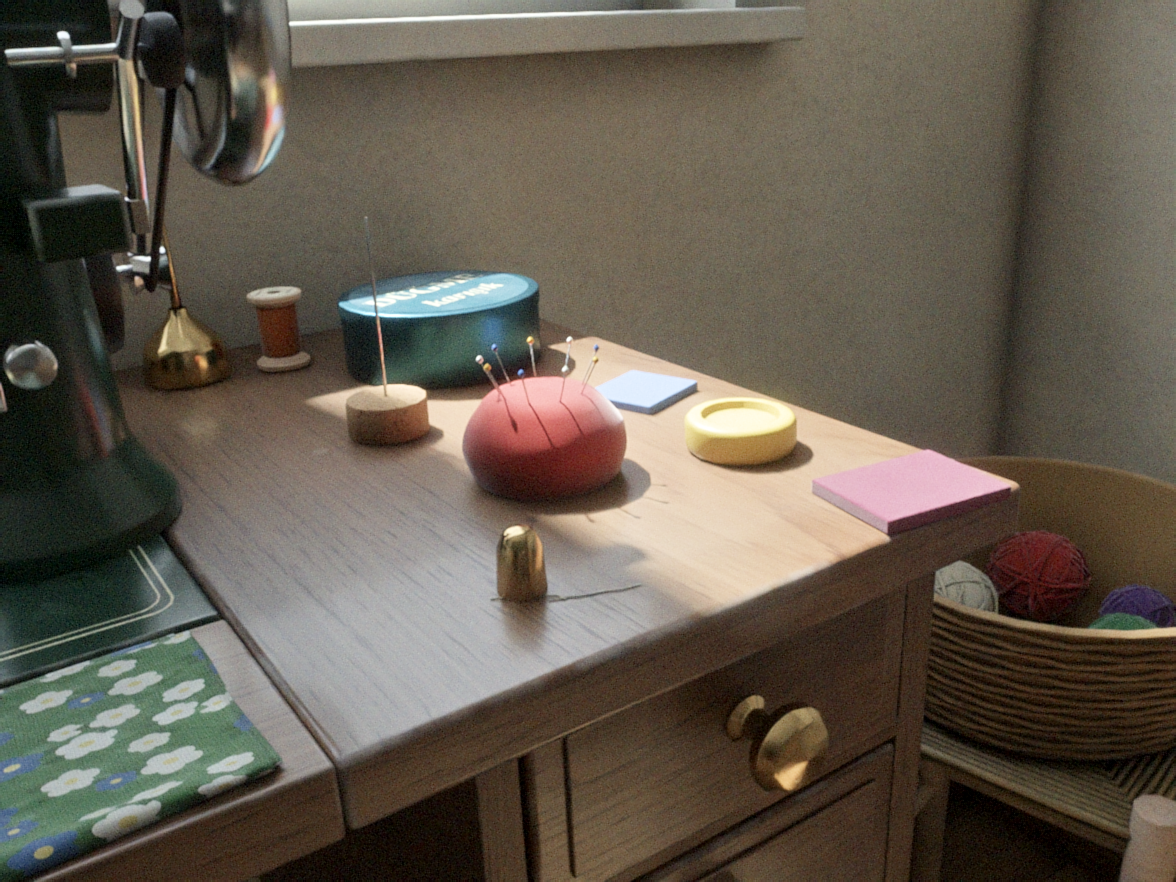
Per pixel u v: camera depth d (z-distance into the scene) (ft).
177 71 1.084
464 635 1.081
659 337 2.924
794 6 2.876
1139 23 3.200
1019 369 3.841
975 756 2.554
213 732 0.930
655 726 1.230
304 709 0.974
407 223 2.418
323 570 1.227
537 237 2.620
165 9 1.213
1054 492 3.154
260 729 0.945
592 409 1.390
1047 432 3.806
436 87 2.368
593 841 1.224
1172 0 3.104
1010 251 3.712
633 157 2.715
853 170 3.170
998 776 2.476
